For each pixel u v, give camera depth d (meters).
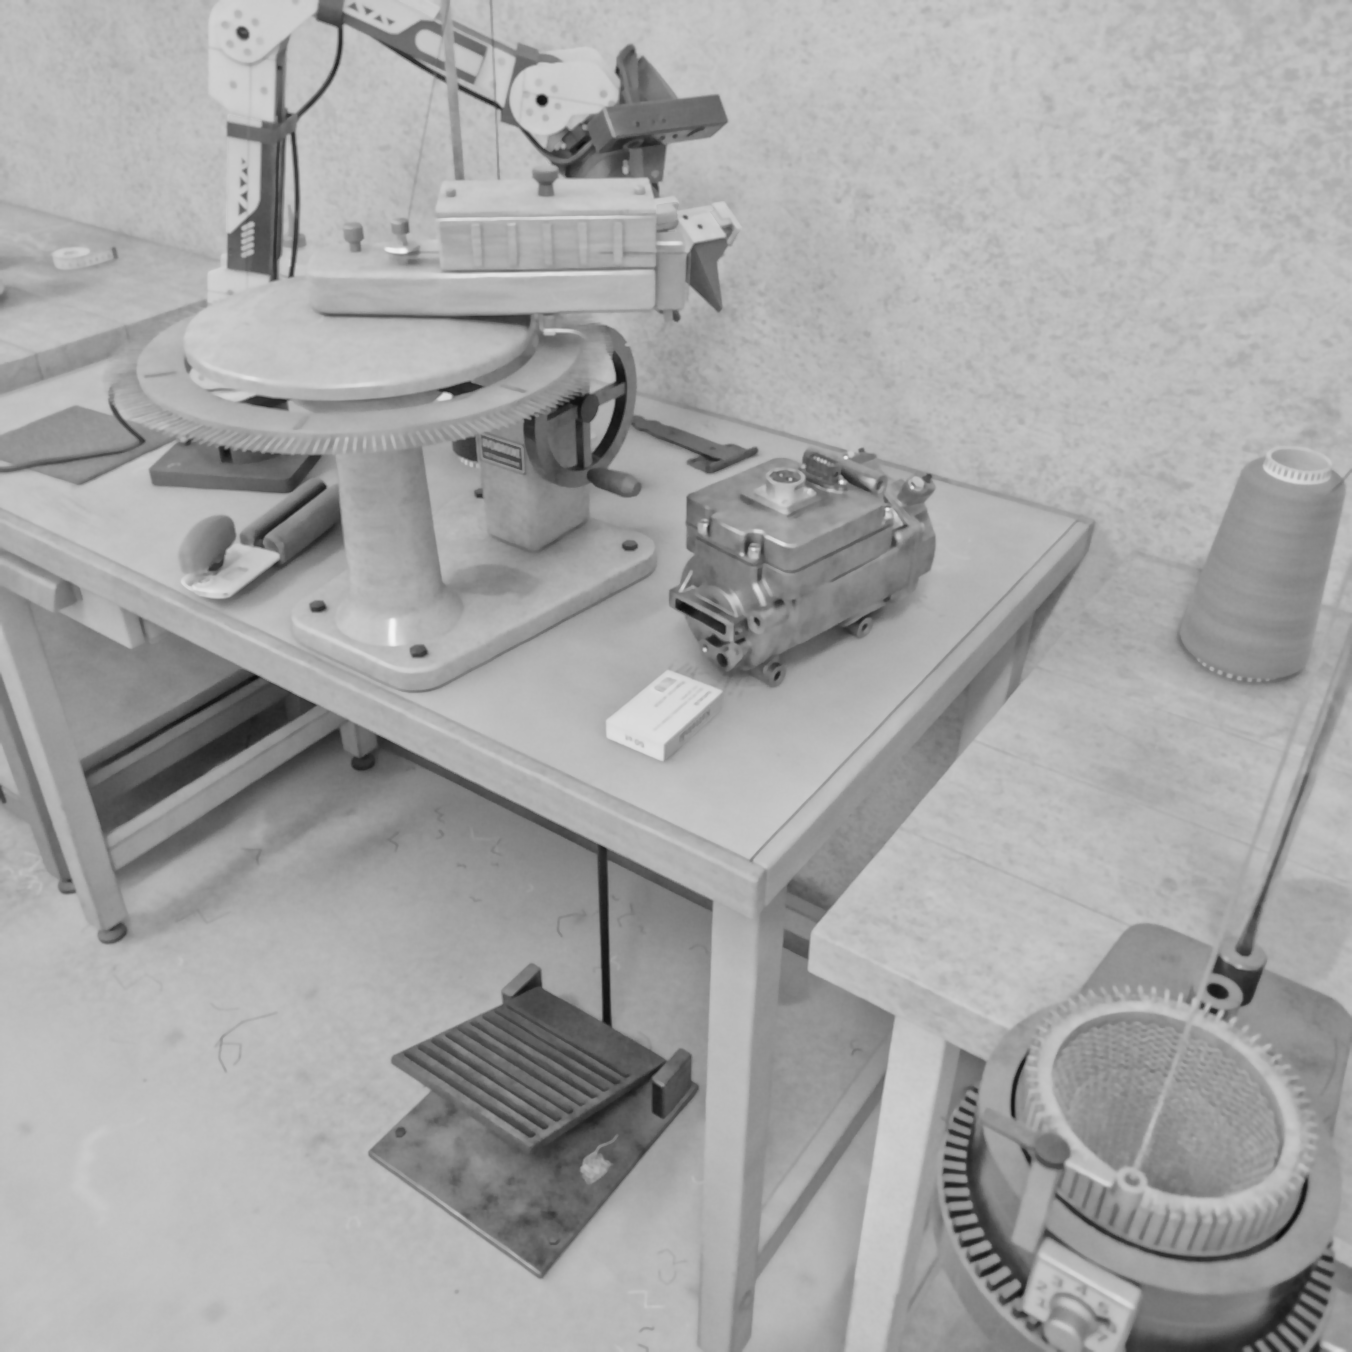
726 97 1.234
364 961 1.729
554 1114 1.358
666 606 1.069
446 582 1.055
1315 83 0.953
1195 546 1.169
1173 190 1.043
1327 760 0.937
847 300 1.259
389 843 1.923
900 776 1.504
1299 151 0.979
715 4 1.197
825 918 0.801
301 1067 1.584
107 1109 1.532
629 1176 1.463
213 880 1.855
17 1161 1.473
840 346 1.287
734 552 0.907
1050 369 1.172
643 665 0.996
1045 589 1.139
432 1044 1.433
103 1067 1.582
